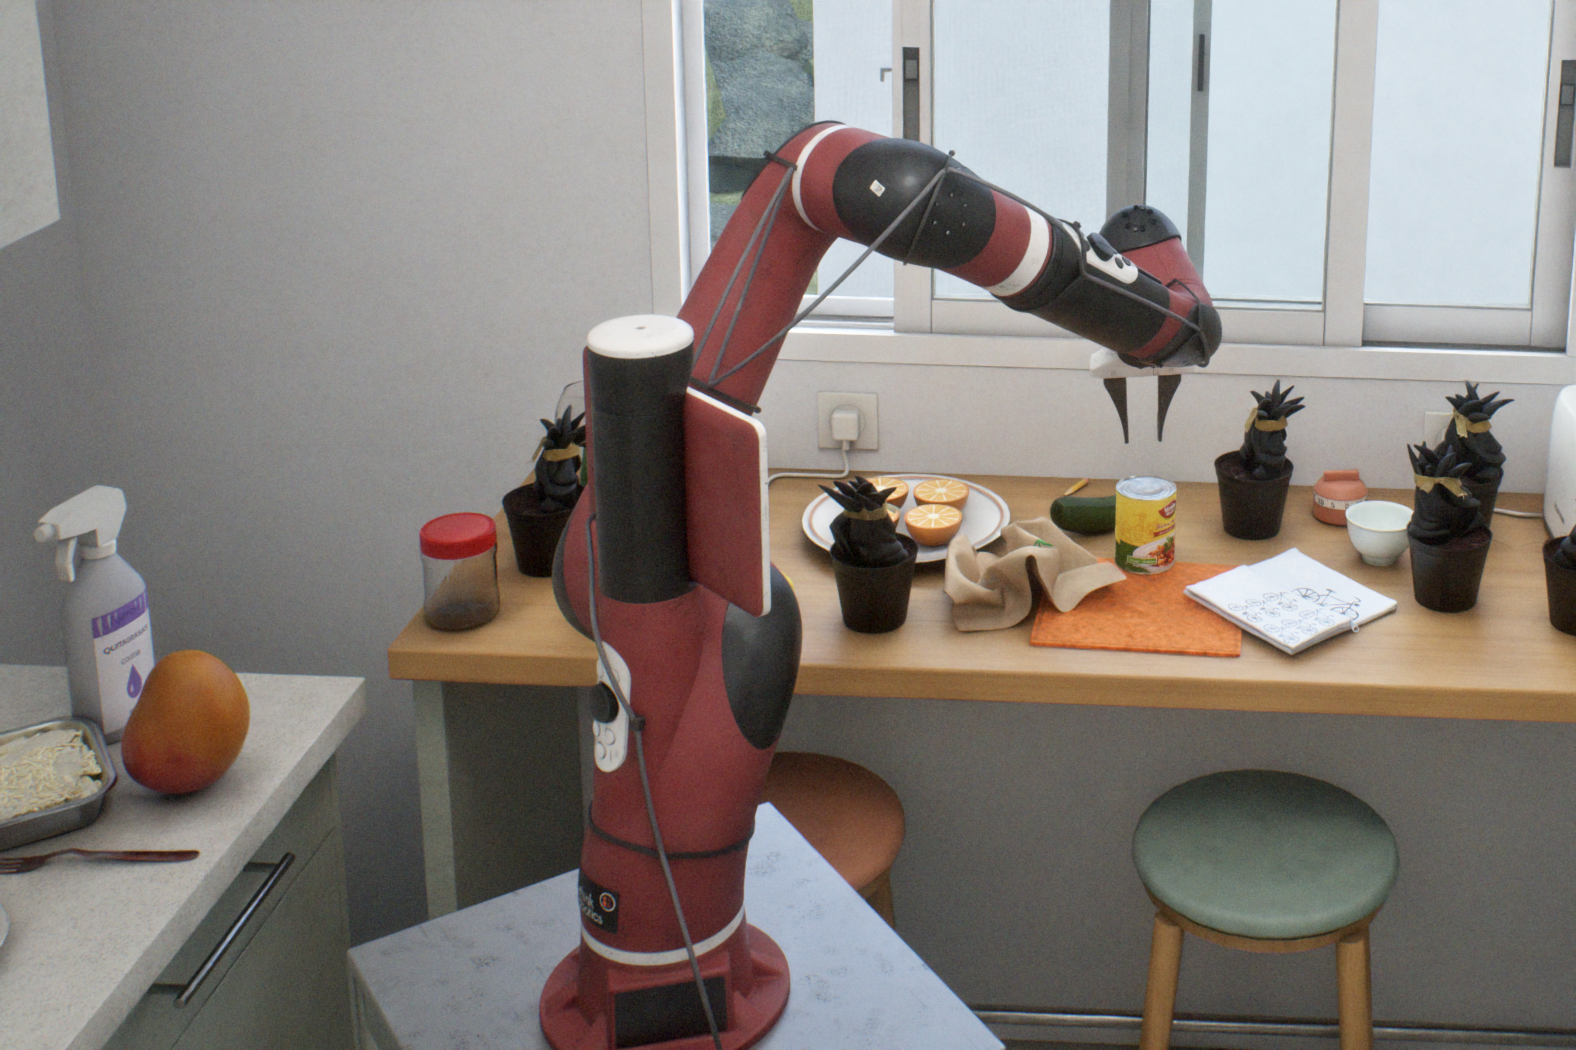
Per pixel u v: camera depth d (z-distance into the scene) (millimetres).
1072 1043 2999
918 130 2700
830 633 2329
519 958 1759
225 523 2846
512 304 2752
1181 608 2399
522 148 2698
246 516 2843
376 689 2901
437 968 1744
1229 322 2736
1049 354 2738
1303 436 2758
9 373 2601
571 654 2269
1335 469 2768
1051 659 2280
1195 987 2972
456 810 2407
